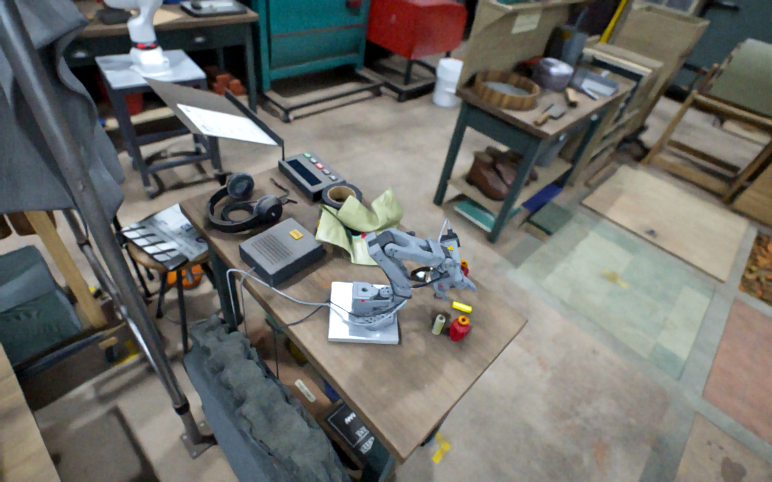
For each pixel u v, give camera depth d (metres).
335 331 0.838
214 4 2.668
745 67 2.853
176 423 1.452
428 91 4.111
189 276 1.564
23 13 0.607
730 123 4.497
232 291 1.347
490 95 2.017
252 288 0.925
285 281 0.943
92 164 0.952
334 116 3.419
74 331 1.500
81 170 0.633
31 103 0.546
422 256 0.752
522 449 1.548
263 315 1.590
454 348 0.868
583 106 2.192
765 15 4.059
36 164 0.902
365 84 4.029
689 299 2.306
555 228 2.574
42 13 0.616
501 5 1.795
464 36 5.607
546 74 2.254
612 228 2.731
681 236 2.738
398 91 3.737
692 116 4.603
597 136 2.794
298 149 2.950
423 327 0.898
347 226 1.055
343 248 1.028
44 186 0.938
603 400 1.751
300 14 3.072
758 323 2.234
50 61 0.734
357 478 1.206
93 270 1.719
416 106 3.796
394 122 3.485
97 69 2.732
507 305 0.980
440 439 1.534
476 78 2.101
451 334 0.864
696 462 1.600
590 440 1.610
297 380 1.347
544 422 1.641
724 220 2.968
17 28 0.490
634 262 2.490
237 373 0.843
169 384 1.101
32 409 1.423
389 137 3.271
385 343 0.848
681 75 4.730
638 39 3.237
